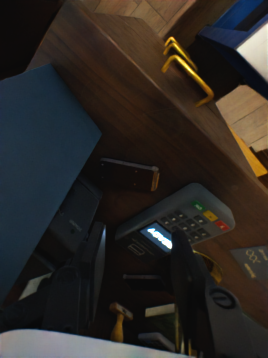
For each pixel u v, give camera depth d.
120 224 0.386
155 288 0.427
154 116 0.265
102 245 0.116
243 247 0.323
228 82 0.933
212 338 0.062
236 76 0.912
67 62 0.266
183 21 0.876
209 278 0.093
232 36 0.426
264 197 0.272
